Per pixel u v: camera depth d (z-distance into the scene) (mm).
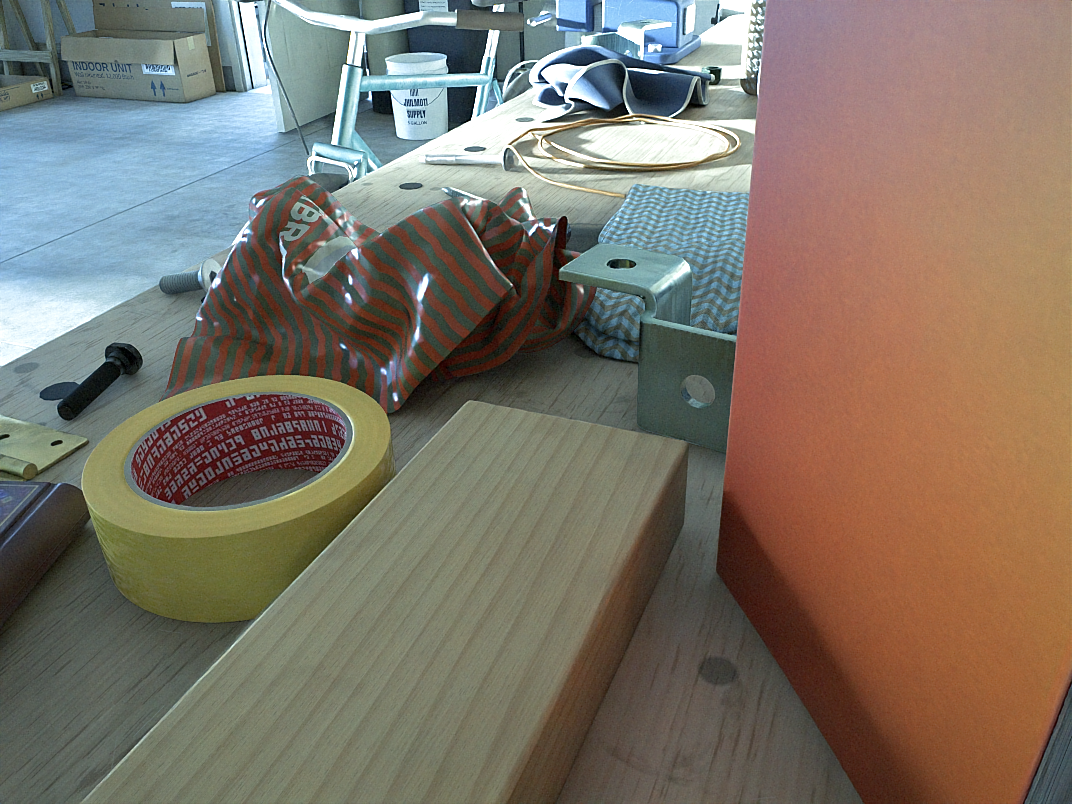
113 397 447
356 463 325
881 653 226
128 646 300
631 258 415
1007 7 155
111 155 4446
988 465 179
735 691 277
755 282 262
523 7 4834
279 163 4231
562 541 281
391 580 268
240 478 383
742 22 1871
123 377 465
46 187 3996
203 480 376
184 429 362
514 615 254
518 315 434
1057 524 162
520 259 439
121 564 309
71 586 327
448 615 254
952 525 193
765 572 286
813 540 253
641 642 296
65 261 3189
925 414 196
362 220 671
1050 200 153
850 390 224
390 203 704
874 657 230
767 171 246
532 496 302
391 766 211
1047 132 151
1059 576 163
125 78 5547
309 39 4766
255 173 4095
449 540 283
